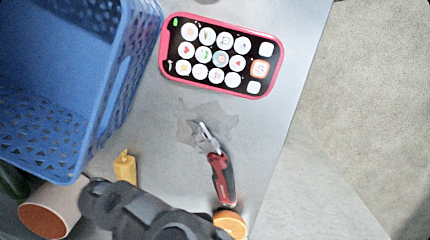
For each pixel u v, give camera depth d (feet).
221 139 0.983
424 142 4.002
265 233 1.390
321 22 0.742
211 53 0.751
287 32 0.764
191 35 0.722
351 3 3.061
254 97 0.812
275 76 0.771
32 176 1.170
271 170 1.046
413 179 4.413
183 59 0.766
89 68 0.846
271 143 0.976
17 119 0.758
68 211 0.947
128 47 0.531
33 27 0.785
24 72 0.870
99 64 0.837
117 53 0.475
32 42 0.811
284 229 1.441
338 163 4.337
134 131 0.992
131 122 0.971
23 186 1.119
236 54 0.747
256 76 0.777
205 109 0.920
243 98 0.887
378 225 1.596
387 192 4.609
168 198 1.175
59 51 0.822
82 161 0.620
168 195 1.165
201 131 0.922
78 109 0.934
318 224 1.525
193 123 0.932
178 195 1.160
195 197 1.159
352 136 4.039
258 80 0.784
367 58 3.390
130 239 0.208
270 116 0.916
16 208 1.189
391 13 3.077
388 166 4.299
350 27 3.205
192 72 0.788
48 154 0.718
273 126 0.937
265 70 0.761
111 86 0.551
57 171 0.688
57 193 0.955
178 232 0.181
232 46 0.736
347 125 3.943
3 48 0.827
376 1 3.024
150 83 0.882
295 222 1.511
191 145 1.008
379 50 3.323
